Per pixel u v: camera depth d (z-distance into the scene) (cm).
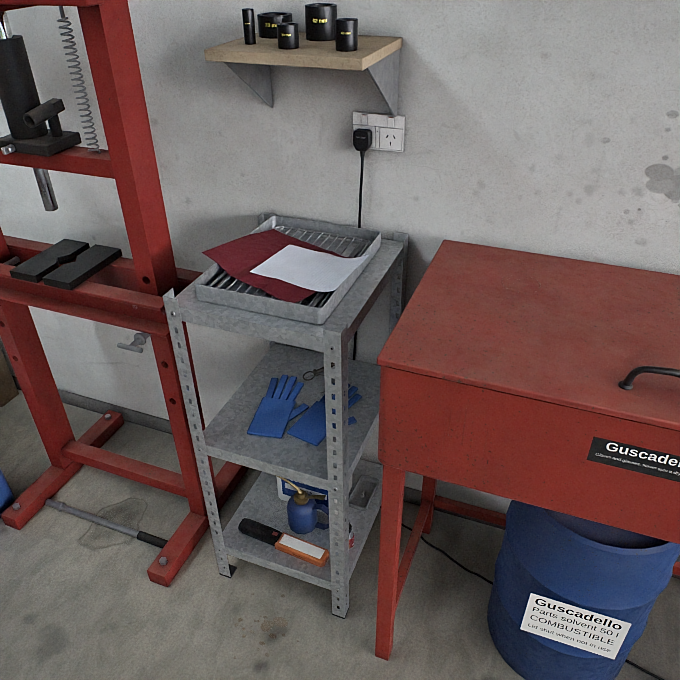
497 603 149.4
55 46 150.8
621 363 96.7
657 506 94.7
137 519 189.6
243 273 127.3
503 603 144.2
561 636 132.1
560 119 118.1
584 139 118.4
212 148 150.3
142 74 146.2
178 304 120.6
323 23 115.2
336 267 128.5
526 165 125.1
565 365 96.5
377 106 129.8
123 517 190.2
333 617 162.2
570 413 91.3
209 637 158.0
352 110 132.2
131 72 117.1
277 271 127.6
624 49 108.0
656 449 89.2
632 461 91.8
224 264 128.3
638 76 109.4
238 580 171.7
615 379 93.4
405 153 133.1
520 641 142.7
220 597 167.4
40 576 173.1
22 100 125.9
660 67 107.4
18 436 220.7
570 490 99.3
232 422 149.2
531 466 99.6
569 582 122.6
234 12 130.0
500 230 134.7
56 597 167.7
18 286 155.3
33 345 177.8
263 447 142.1
